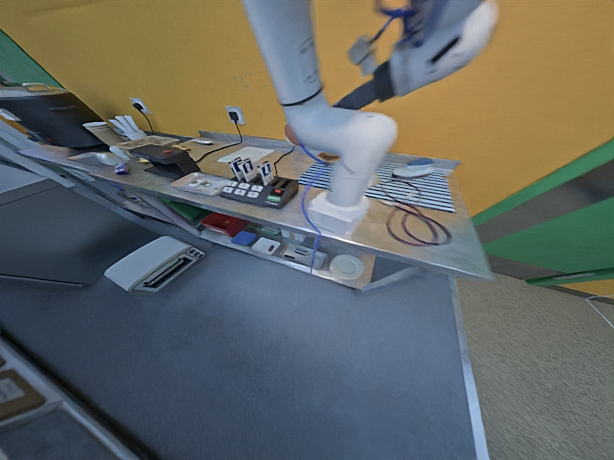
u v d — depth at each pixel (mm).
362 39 217
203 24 526
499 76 417
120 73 786
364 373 793
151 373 794
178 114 884
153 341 888
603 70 363
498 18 352
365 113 213
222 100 728
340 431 667
